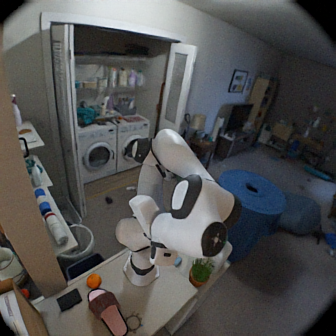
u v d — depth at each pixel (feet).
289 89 15.293
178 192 1.395
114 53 8.088
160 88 9.686
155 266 2.937
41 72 4.891
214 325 4.980
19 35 4.044
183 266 3.655
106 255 6.390
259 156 15.113
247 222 5.504
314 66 13.272
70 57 4.330
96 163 9.107
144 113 11.238
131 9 5.542
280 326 4.989
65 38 4.065
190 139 10.910
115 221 7.669
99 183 9.423
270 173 13.005
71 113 5.134
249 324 5.050
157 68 9.428
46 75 4.976
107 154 9.339
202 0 5.705
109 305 2.385
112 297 2.541
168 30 6.826
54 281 2.455
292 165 14.738
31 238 1.865
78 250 6.279
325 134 14.193
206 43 8.450
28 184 1.578
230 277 6.318
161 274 3.135
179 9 6.612
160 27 6.548
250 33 9.937
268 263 6.943
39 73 4.869
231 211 1.422
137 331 2.376
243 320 5.145
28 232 1.806
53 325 2.233
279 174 13.094
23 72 4.584
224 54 9.707
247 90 13.314
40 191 3.749
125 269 3.082
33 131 4.633
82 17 4.761
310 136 15.127
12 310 1.578
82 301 2.583
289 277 6.489
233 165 13.145
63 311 2.415
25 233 1.786
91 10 4.843
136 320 2.494
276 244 7.779
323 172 14.461
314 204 7.990
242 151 15.401
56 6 4.219
